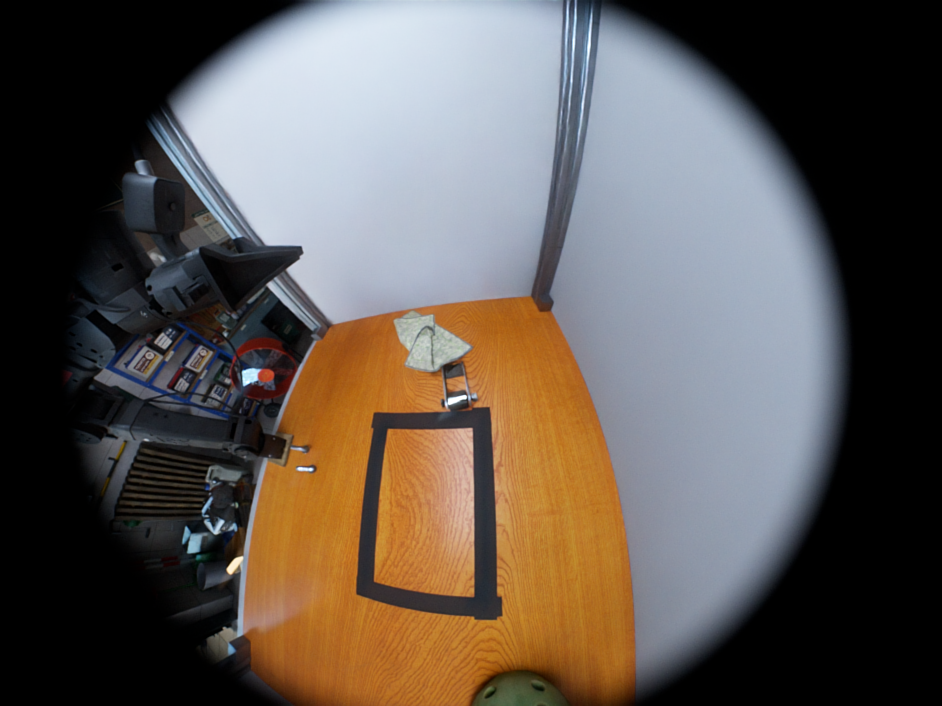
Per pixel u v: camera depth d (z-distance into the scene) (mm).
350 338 497
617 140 95
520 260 389
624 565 119
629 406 191
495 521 205
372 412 343
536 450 259
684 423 105
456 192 260
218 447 166
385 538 201
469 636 99
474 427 299
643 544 111
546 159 194
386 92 105
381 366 412
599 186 160
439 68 83
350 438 313
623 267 174
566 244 299
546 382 327
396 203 271
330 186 217
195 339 881
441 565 172
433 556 182
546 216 287
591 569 131
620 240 164
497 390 335
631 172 104
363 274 409
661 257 114
